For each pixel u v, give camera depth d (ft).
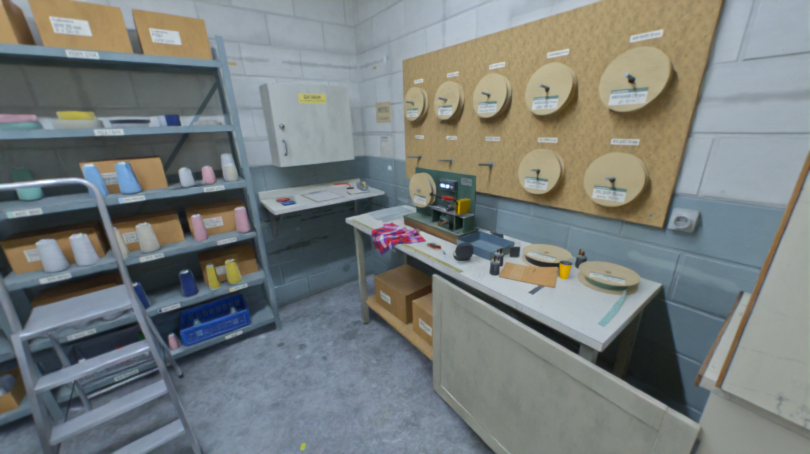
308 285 8.927
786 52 2.653
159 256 5.707
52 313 4.015
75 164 5.498
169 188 5.757
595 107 3.843
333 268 9.296
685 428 2.270
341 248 9.281
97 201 4.110
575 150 4.148
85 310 4.060
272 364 6.488
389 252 9.036
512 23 4.533
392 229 5.923
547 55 4.160
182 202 6.595
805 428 1.836
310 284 8.948
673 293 3.697
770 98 2.779
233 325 6.910
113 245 4.190
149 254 5.610
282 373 6.242
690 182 3.344
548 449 3.449
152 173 5.675
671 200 3.511
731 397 2.081
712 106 3.083
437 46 5.789
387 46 6.973
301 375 6.176
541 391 3.351
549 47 4.119
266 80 6.985
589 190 3.949
